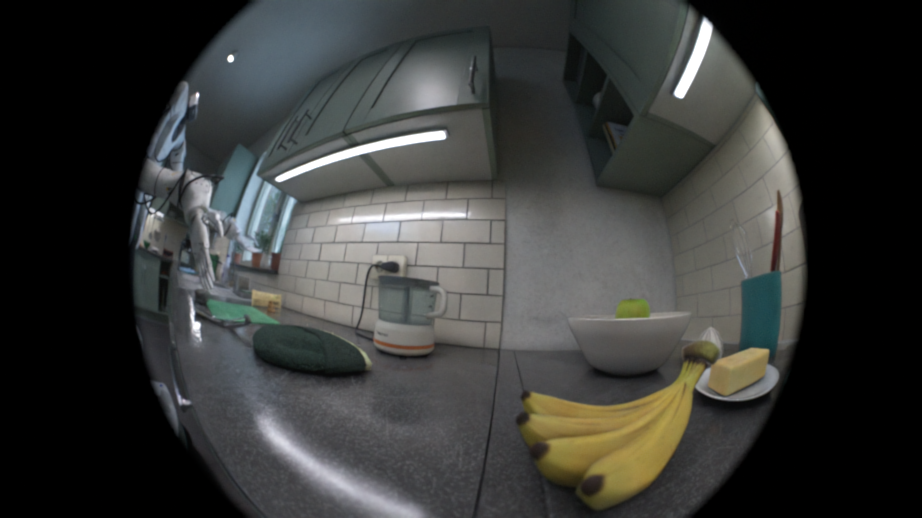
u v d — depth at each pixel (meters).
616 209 0.607
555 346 0.555
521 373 0.345
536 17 0.644
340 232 0.755
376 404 0.182
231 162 0.910
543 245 0.625
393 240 0.702
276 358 0.182
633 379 0.239
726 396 0.061
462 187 0.703
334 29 0.608
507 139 0.732
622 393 0.200
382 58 0.559
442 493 0.072
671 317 0.198
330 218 0.784
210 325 0.170
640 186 0.561
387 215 0.729
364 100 0.470
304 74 0.922
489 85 0.421
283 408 0.109
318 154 0.527
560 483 0.062
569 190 0.649
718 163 0.240
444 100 0.402
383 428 0.139
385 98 0.461
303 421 0.106
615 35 0.227
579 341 0.331
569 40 0.512
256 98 0.887
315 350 0.252
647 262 0.551
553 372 0.342
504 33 0.825
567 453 0.067
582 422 0.097
